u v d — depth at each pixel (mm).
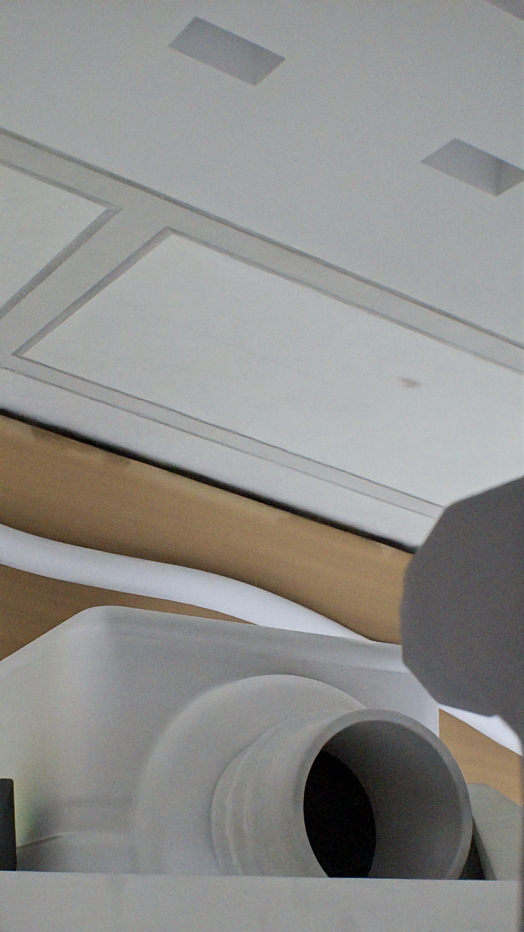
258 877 138
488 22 102
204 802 195
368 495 311
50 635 211
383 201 128
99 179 203
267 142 122
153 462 318
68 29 112
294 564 320
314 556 322
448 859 187
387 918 132
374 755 198
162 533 308
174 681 204
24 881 137
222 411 280
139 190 203
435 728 222
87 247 224
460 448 274
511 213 126
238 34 109
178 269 225
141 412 289
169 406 283
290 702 204
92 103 122
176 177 131
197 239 214
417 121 115
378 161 122
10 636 291
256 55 115
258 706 202
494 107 111
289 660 212
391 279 142
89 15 110
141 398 282
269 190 130
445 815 190
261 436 289
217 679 206
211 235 212
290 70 112
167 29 110
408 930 130
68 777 198
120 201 208
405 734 189
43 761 206
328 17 105
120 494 305
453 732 332
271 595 310
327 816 250
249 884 137
